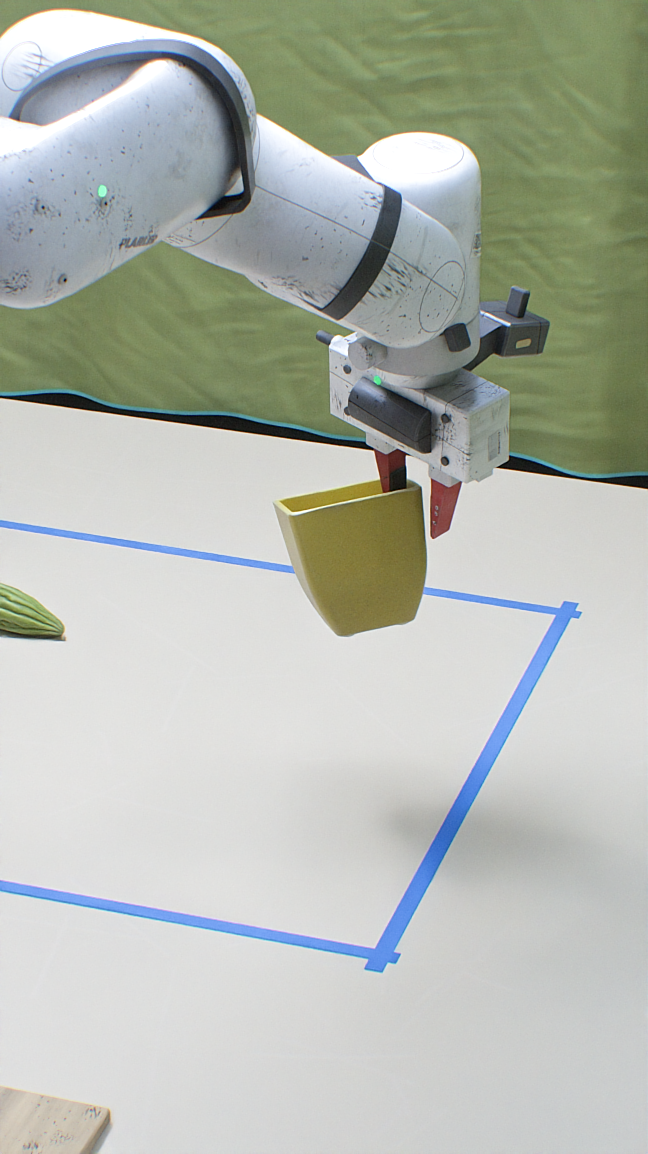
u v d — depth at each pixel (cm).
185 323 257.7
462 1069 174.7
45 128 137.4
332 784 204.2
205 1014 179.4
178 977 182.9
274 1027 178.3
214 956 185.1
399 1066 174.9
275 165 158.7
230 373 259.7
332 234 159.8
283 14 243.3
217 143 144.6
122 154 139.5
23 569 233.6
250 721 212.0
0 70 148.4
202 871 193.9
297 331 255.1
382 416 182.6
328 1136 168.8
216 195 146.4
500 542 239.1
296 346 255.8
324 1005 180.4
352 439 257.0
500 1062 175.4
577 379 247.3
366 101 243.7
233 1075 173.9
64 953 185.1
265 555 236.4
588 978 183.4
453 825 199.5
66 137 137.3
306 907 190.2
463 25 238.5
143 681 217.2
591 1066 175.1
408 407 181.6
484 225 245.8
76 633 223.9
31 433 257.5
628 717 213.3
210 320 257.6
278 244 159.3
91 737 209.7
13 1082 173.0
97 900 190.6
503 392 180.6
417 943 186.7
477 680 218.0
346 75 243.2
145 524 241.3
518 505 245.4
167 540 238.6
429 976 183.4
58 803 201.5
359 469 251.5
